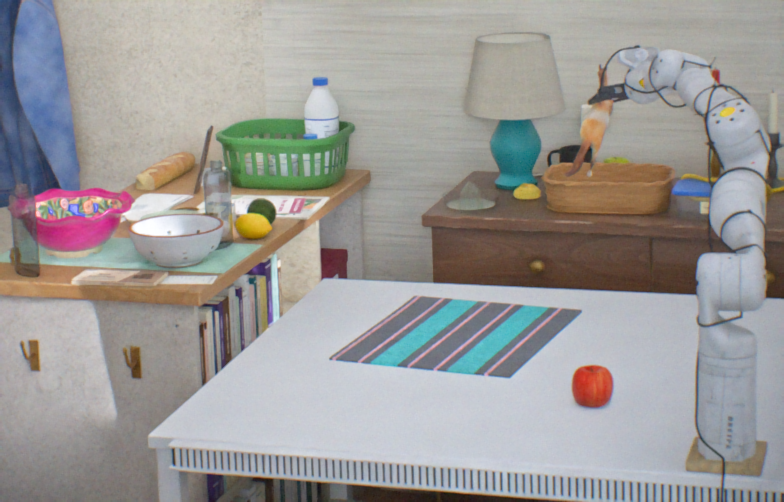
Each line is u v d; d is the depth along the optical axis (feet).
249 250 13.704
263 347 12.745
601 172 14.823
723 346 10.167
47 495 13.491
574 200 14.269
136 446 13.191
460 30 15.716
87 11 16.733
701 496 10.183
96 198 14.128
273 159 15.606
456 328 12.951
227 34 16.364
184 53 16.522
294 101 16.291
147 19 16.569
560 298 13.604
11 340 13.339
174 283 12.923
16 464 13.521
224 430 11.212
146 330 12.994
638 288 14.075
